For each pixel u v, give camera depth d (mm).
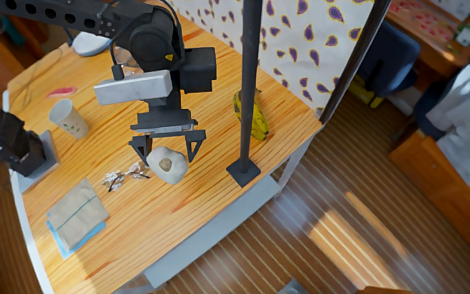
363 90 1519
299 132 573
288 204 1251
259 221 1211
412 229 1144
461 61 744
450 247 1066
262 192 1053
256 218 1219
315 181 1311
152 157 346
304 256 1117
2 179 1319
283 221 1208
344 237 1153
